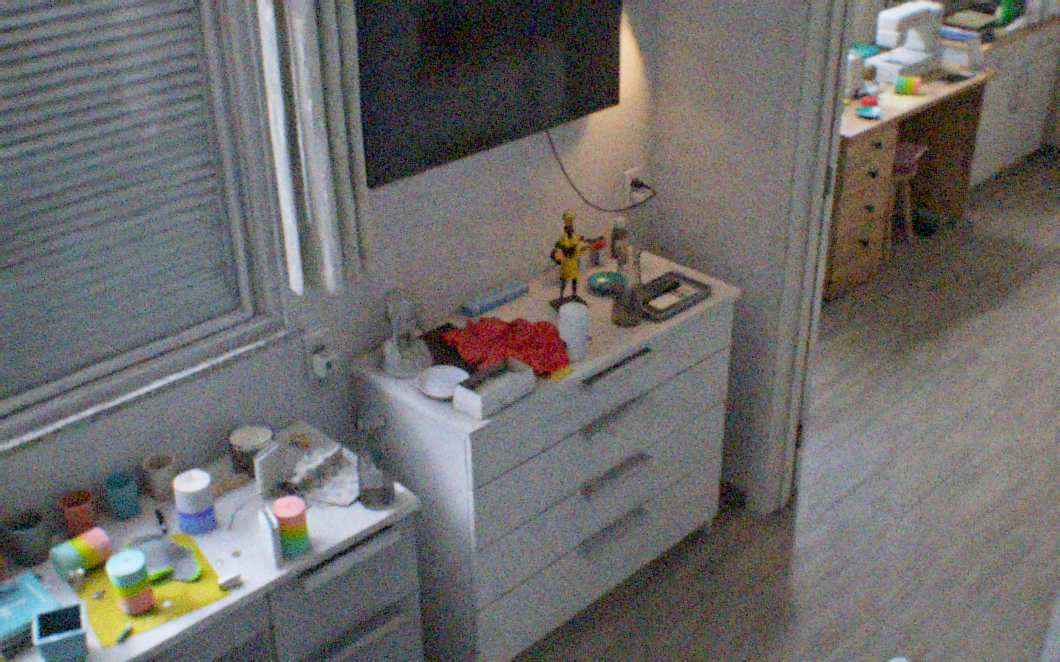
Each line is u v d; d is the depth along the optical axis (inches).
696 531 146.21
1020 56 231.16
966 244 218.60
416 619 109.78
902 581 137.79
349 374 118.06
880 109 193.59
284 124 97.33
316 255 104.30
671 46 133.03
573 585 126.74
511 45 115.17
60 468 98.66
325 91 97.81
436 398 110.71
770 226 130.95
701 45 129.97
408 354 114.32
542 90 120.24
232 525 100.71
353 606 103.07
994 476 155.58
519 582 119.54
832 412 169.41
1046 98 246.79
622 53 130.85
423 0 105.83
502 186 124.50
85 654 85.84
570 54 121.37
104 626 90.03
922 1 211.29
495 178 123.37
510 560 117.22
